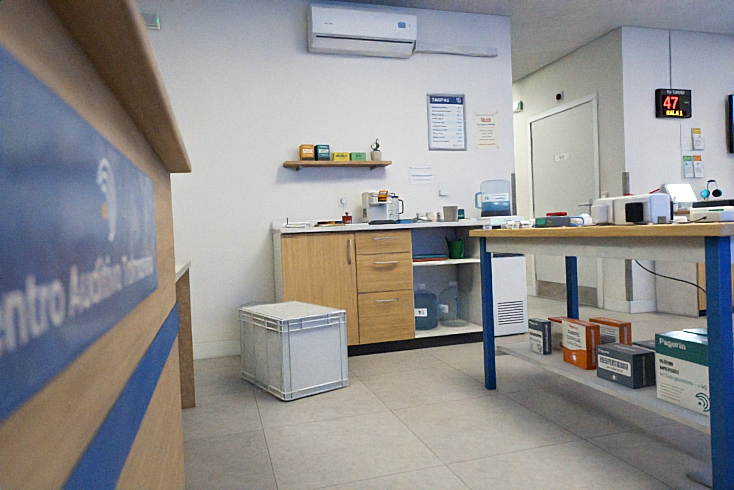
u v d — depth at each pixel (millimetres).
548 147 5681
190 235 3583
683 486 1633
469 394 2599
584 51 5077
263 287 3730
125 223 662
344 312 2805
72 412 409
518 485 1675
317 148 3711
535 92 5862
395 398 2584
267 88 3725
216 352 3629
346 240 3406
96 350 496
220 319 3646
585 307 5102
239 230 3678
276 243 3521
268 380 2754
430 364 3202
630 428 2099
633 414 2248
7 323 281
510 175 4307
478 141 4217
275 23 3737
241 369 3276
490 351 2655
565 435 2053
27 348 308
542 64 5616
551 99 5595
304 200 3810
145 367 779
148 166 967
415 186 4063
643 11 4321
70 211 413
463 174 4182
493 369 2661
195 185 3589
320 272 3358
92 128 507
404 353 3514
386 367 3175
